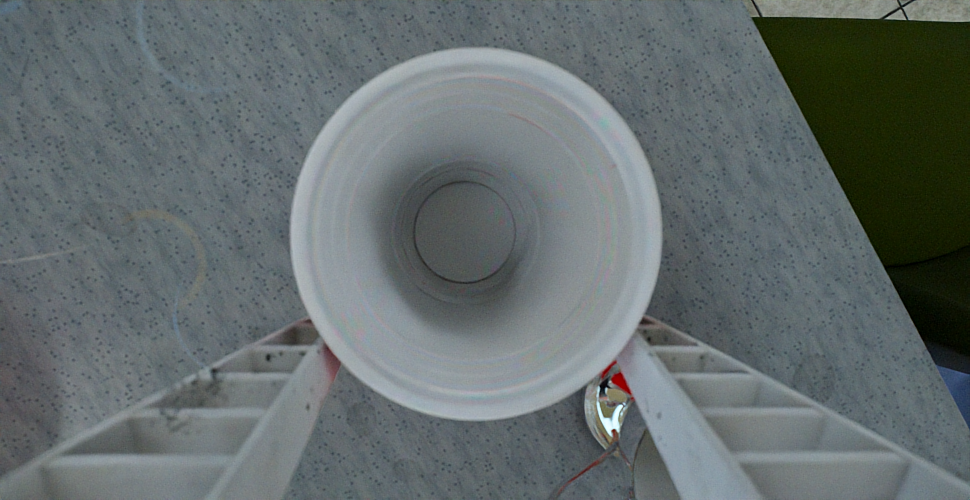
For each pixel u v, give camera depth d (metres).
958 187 0.724
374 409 0.249
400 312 0.179
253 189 0.240
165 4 0.233
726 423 0.101
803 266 0.264
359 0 0.240
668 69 0.254
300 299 0.244
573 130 0.148
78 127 0.232
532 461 0.257
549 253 0.212
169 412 0.097
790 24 0.714
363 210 0.172
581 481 0.259
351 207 0.157
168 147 0.236
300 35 0.239
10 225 0.232
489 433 0.254
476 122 0.172
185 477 0.084
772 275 0.263
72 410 0.237
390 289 0.190
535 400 0.131
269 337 0.130
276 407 0.099
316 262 0.133
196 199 0.238
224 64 0.236
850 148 0.704
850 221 0.266
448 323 0.198
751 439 0.102
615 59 0.252
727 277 0.261
